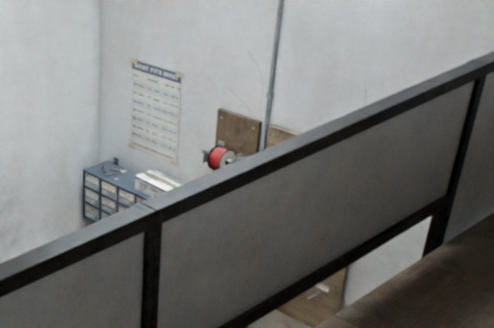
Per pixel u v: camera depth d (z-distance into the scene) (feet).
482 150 6.450
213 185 4.261
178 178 11.846
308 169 4.866
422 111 5.518
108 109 12.568
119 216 3.995
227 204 4.465
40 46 11.515
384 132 5.291
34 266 3.628
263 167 4.489
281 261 5.098
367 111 5.085
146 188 11.810
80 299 3.978
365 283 9.845
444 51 8.100
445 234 6.651
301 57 9.455
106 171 12.644
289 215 4.937
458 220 6.711
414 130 5.554
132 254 4.101
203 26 10.471
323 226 5.267
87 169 12.739
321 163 4.935
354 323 5.625
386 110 5.124
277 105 9.969
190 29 10.665
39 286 3.751
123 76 12.029
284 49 9.604
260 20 9.733
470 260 6.278
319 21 9.103
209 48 10.519
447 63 8.118
